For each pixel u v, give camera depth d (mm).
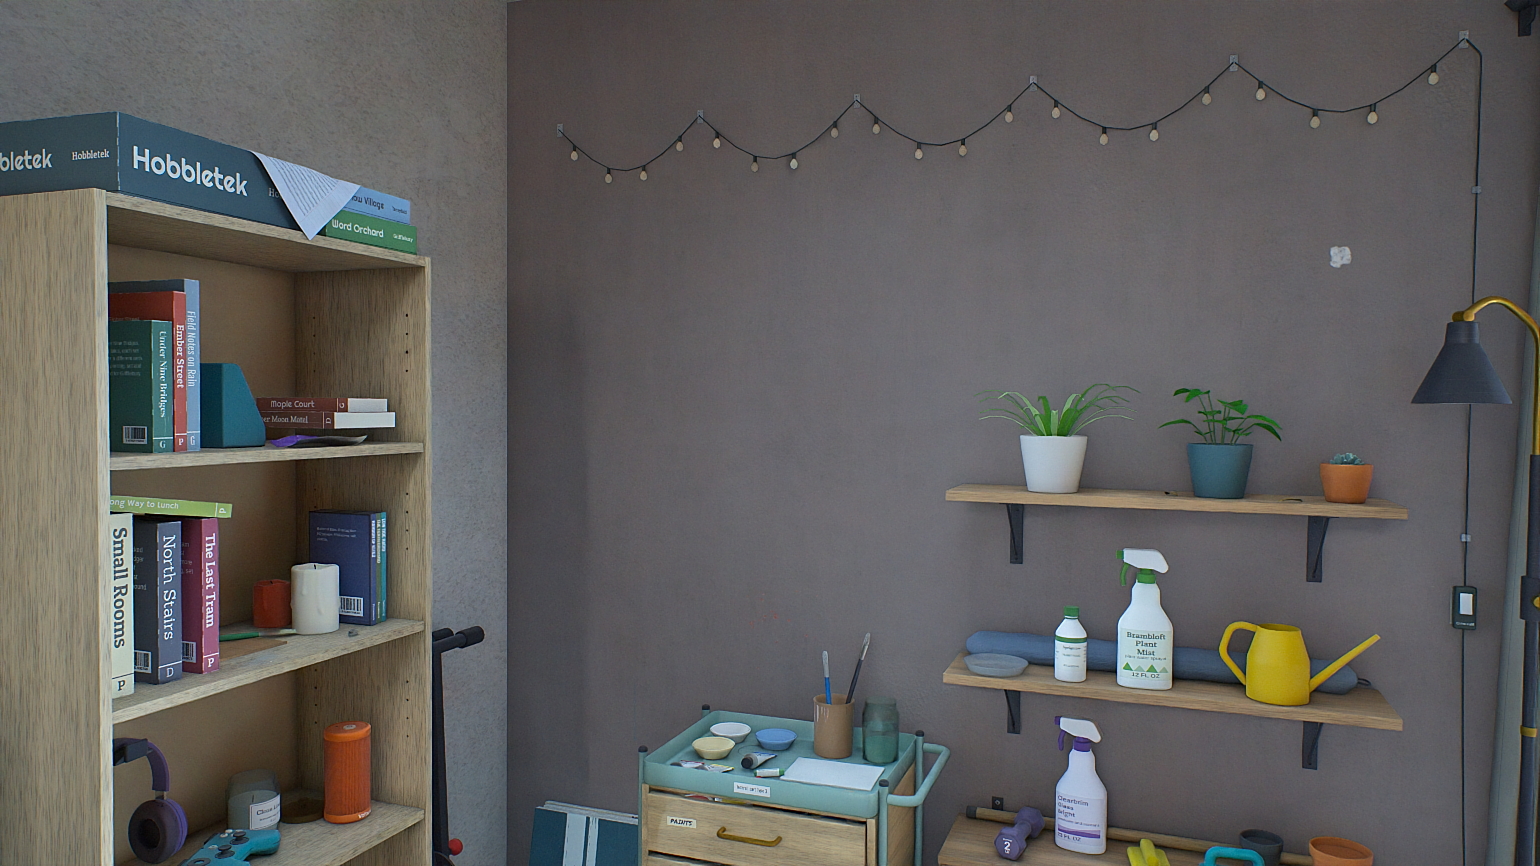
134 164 1282
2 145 1318
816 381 2270
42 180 1299
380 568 1784
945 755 2050
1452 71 1836
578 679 2504
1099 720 2077
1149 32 2011
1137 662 1888
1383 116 1875
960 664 2058
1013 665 2053
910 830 2100
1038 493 1931
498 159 2504
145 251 1613
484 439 2473
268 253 1646
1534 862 1777
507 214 2541
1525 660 1706
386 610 1836
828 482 2266
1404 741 1890
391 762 1840
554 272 2498
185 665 1457
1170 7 1996
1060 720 2016
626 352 2434
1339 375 1911
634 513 2438
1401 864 1897
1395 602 1889
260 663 1508
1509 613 1799
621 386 2441
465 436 2405
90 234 1235
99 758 1253
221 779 1764
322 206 1571
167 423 1389
